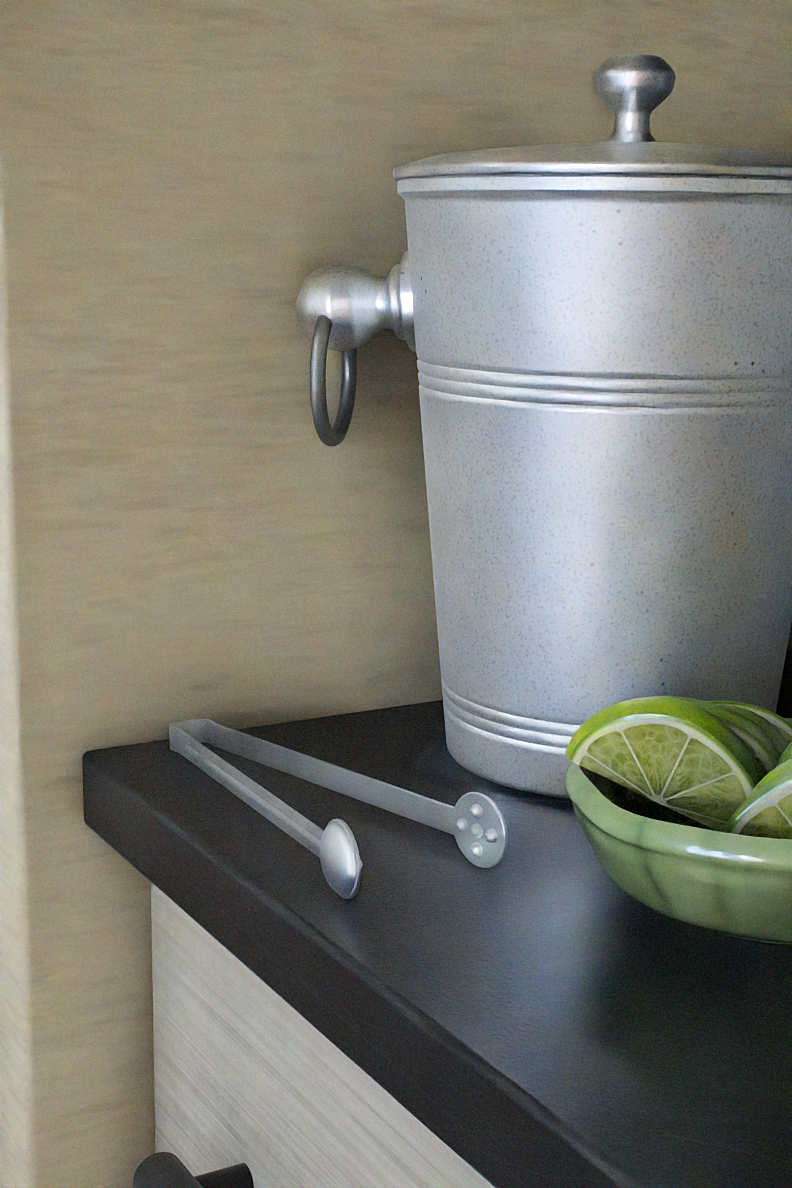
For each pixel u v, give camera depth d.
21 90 0.579
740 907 0.442
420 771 0.616
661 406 0.538
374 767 0.620
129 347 0.616
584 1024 0.421
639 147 0.532
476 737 0.602
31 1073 0.653
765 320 0.539
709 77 0.722
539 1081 0.392
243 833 0.550
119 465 0.623
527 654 0.575
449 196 0.550
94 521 0.622
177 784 0.598
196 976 0.619
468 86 0.665
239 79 0.617
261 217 0.632
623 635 0.562
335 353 0.658
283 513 0.660
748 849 0.432
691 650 0.566
